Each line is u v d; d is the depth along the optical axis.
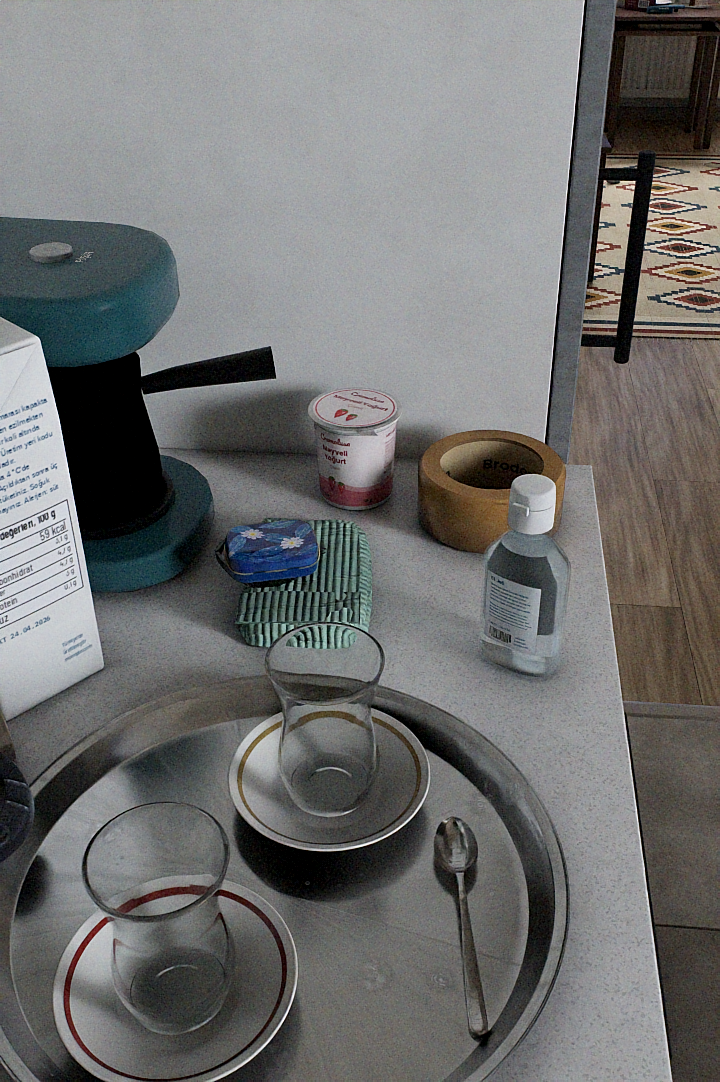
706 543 2.375
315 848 0.532
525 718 0.639
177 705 0.627
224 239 0.807
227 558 0.709
